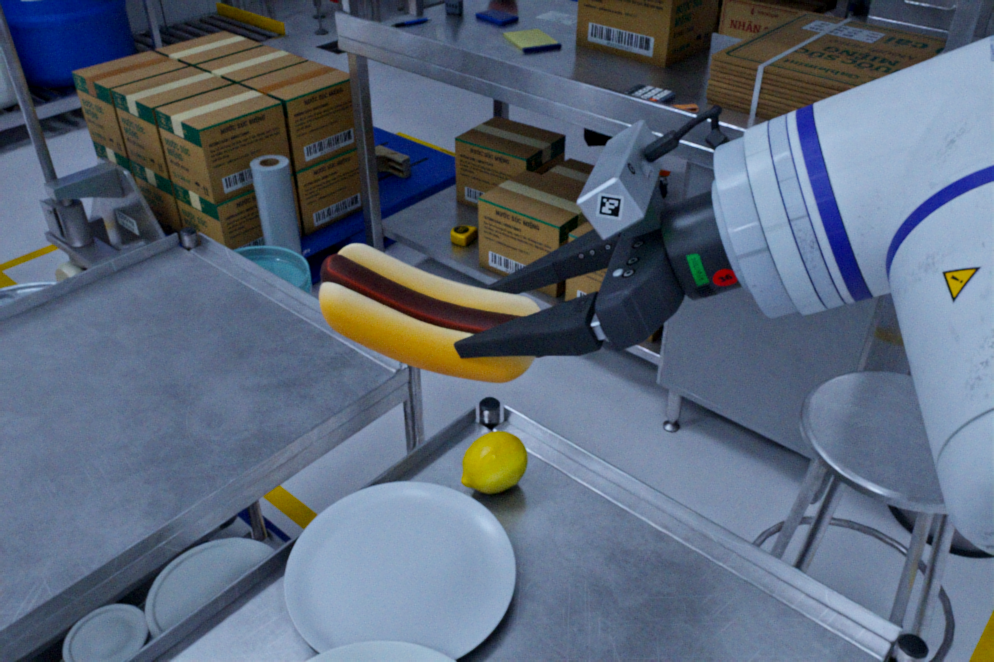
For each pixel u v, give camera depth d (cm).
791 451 218.4
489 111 403.1
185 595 137.4
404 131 383.7
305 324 113.8
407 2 461.7
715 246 43.3
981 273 31.3
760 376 193.8
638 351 221.5
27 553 82.8
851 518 200.3
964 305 31.4
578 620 76.9
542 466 92.5
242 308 116.8
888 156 37.4
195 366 106.4
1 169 350.8
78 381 104.0
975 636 174.8
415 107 406.9
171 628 73.8
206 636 75.4
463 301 53.5
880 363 187.7
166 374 105.1
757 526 198.3
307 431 93.9
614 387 238.8
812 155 39.1
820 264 39.7
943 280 32.7
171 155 250.2
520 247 237.9
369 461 215.0
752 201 40.4
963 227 32.8
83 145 370.3
